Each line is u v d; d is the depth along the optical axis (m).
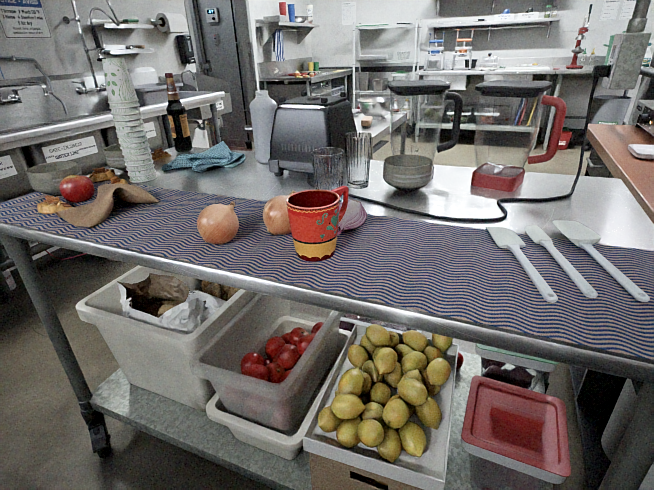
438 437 0.927
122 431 1.466
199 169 1.231
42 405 1.590
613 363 0.488
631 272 0.632
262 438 1.002
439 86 0.960
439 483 0.799
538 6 4.689
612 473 0.602
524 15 4.622
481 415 0.934
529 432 0.889
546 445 0.860
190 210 0.949
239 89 5.151
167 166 1.292
